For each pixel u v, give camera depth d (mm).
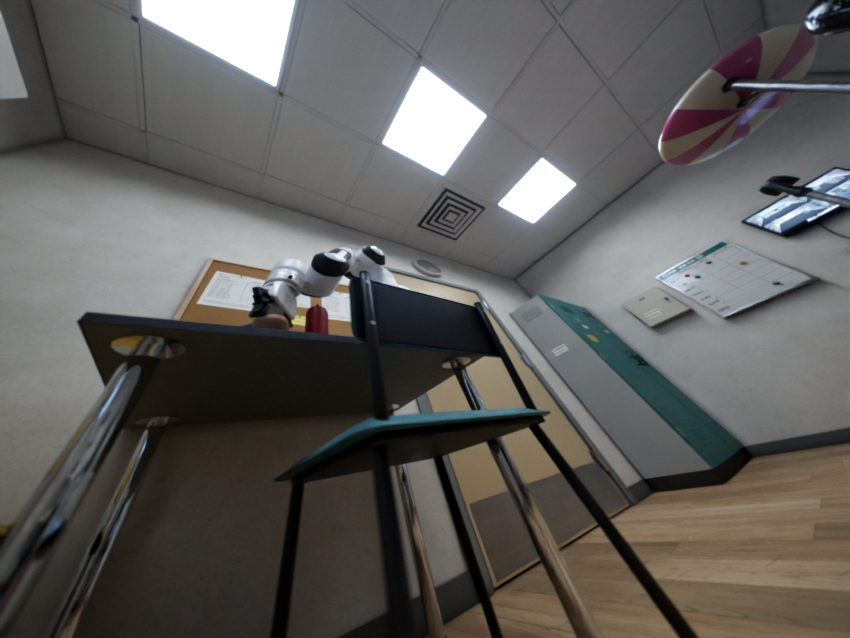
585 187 2698
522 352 2112
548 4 1541
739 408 1876
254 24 1366
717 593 548
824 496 885
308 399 801
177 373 528
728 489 1224
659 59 1894
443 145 2057
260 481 751
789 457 1529
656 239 2524
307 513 744
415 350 674
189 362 505
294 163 1952
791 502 904
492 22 1555
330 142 1889
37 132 1397
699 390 2054
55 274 935
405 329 486
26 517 258
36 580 242
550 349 2224
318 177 2069
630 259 2661
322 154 1942
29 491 563
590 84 1934
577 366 2018
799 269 1814
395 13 1445
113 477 632
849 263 1665
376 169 2112
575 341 2075
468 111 1900
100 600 505
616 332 2603
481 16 1525
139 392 381
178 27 1323
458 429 368
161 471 677
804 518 770
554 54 1743
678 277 2314
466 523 908
